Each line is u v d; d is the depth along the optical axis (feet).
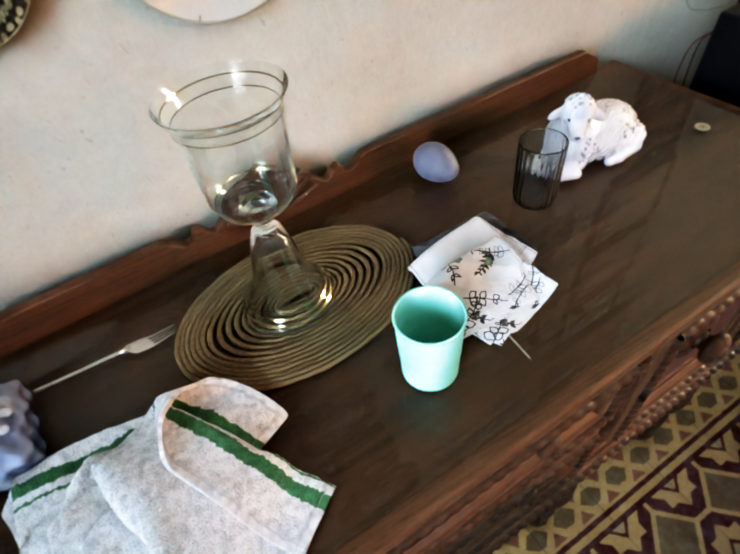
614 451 3.082
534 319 1.963
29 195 1.925
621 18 3.209
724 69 3.061
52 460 1.690
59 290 2.100
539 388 1.763
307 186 2.465
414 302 1.726
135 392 1.935
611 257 2.133
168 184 2.211
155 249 2.214
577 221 2.302
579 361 1.817
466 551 2.584
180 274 2.351
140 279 2.262
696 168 2.460
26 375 2.048
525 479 2.181
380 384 1.844
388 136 2.612
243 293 2.178
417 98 2.690
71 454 1.713
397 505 1.550
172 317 2.175
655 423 4.261
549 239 2.244
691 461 4.379
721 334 2.607
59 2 1.623
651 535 4.032
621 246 2.169
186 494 1.467
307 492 1.560
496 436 1.664
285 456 1.697
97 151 1.963
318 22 2.134
